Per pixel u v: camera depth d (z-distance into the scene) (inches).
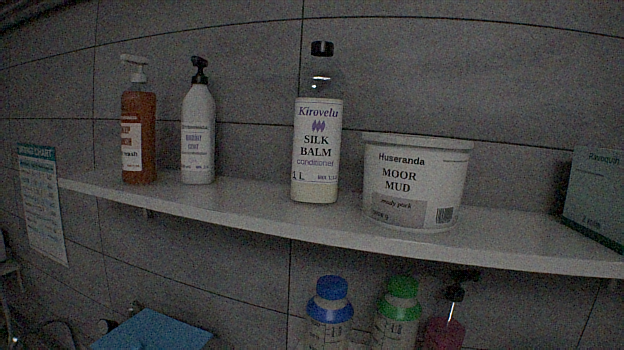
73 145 30.52
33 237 36.94
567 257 10.34
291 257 23.45
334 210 16.31
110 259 30.99
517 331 18.68
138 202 16.85
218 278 26.10
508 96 17.13
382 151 13.51
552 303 17.66
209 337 23.37
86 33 27.74
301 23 20.60
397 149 12.94
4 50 34.66
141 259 29.12
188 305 27.92
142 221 28.19
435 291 20.29
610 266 9.64
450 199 13.04
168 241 27.40
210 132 20.25
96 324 34.65
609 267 9.66
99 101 28.10
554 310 17.65
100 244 31.22
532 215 16.59
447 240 12.41
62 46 29.39
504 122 17.44
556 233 13.28
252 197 18.03
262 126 22.64
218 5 22.40
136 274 29.80
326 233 13.40
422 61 18.52
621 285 15.82
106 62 27.13
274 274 24.18
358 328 22.56
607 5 14.00
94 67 27.82
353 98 20.28
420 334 21.05
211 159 20.75
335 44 20.10
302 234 13.77
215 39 22.89
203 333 23.73
